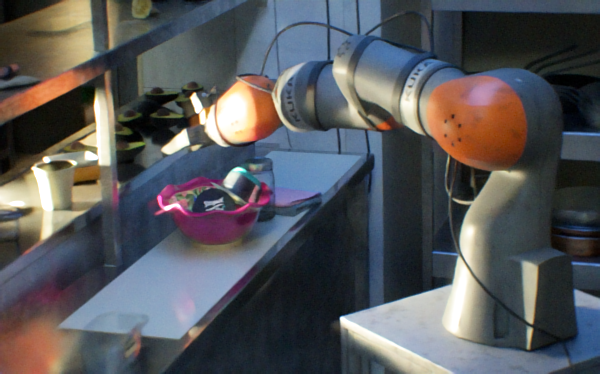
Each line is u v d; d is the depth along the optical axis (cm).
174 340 298.6
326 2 422.7
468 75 283.6
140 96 442.1
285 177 406.1
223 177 408.7
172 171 383.9
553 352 278.1
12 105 290.7
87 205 340.5
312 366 395.7
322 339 403.4
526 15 461.7
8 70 307.5
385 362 287.9
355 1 425.6
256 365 344.8
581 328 288.8
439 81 288.7
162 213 379.0
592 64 432.0
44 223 328.7
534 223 281.3
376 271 442.3
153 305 317.0
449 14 469.2
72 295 324.9
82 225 335.0
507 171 285.3
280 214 373.3
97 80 332.2
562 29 459.3
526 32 462.9
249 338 339.3
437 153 480.7
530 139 276.4
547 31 460.8
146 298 321.1
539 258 278.0
